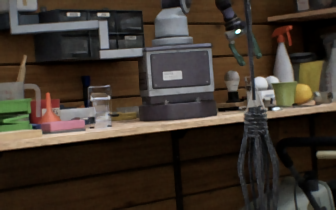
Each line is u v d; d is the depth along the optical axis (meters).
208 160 3.212
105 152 2.867
